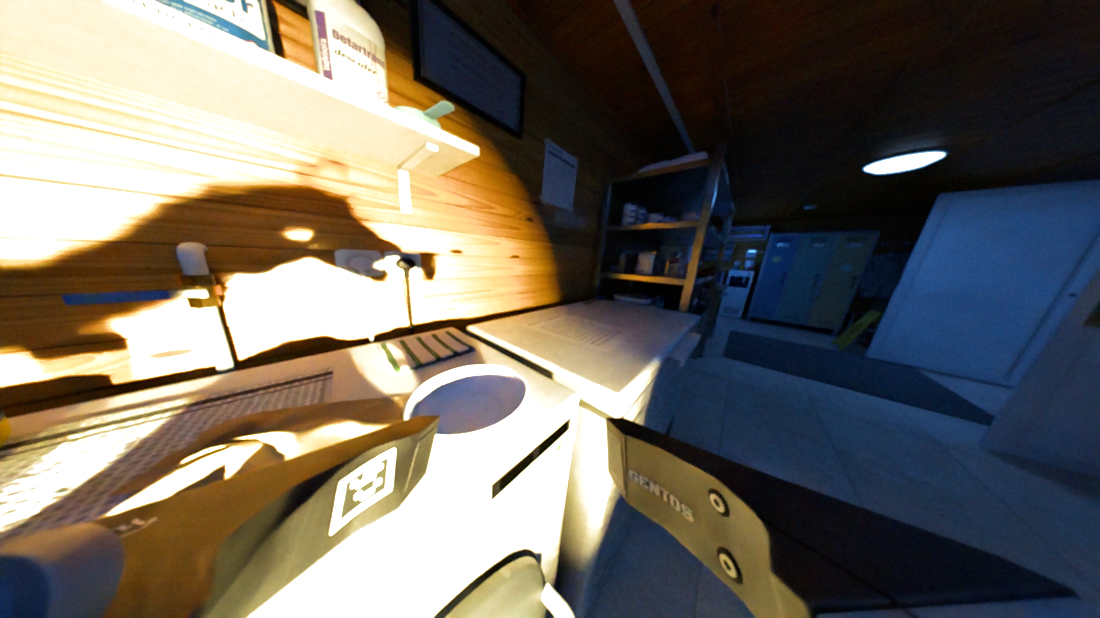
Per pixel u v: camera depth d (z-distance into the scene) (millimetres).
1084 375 934
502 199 749
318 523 51
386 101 389
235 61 242
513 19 649
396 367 386
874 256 2812
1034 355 1630
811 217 3141
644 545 662
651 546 660
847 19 650
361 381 354
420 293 619
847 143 1262
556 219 969
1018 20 633
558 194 943
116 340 325
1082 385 939
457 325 724
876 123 1098
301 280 447
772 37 710
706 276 1307
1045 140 1173
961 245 1784
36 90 259
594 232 1220
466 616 224
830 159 1475
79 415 262
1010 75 806
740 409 1311
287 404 292
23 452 212
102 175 294
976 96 907
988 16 627
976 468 979
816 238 2842
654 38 730
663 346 559
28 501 173
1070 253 1520
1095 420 934
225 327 392
